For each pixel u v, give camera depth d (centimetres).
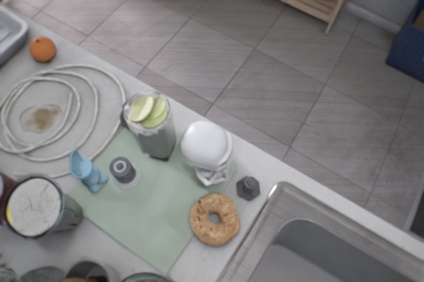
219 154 44.9
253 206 55.6
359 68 178.1
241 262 51.4
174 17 194.2
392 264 50.7
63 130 61.3
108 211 54.7
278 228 53.8
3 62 68.7
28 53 70.4
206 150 44.0
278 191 56.3
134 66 178.3
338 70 177.3
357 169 152.1
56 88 66.2
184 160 58.8
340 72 176.7
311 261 74.0
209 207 52.8
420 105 167.8
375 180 149.6
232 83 173.3
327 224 53.9
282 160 154.5
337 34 188.9
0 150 60.1
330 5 183.3
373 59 181.0
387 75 176.1
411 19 150.2
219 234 50.7
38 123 62.6
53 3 201.5
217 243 50.6
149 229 53.5
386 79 174.9
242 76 175.2
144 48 183.9
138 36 187.9
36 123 62.6
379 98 169.5
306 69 177.5
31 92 65.8
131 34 188.6
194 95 170.0
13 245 52.4
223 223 51.8
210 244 50.9
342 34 188.9
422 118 164.2
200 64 178.7
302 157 154.9
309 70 177.2
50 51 66.7
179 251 51.9
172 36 187.6
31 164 58.9
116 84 66.5
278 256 75.1
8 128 62.2
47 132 61.8
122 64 179.0
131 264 51.4
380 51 183.7
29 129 62.0
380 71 177.3
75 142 60.8
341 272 68.1
